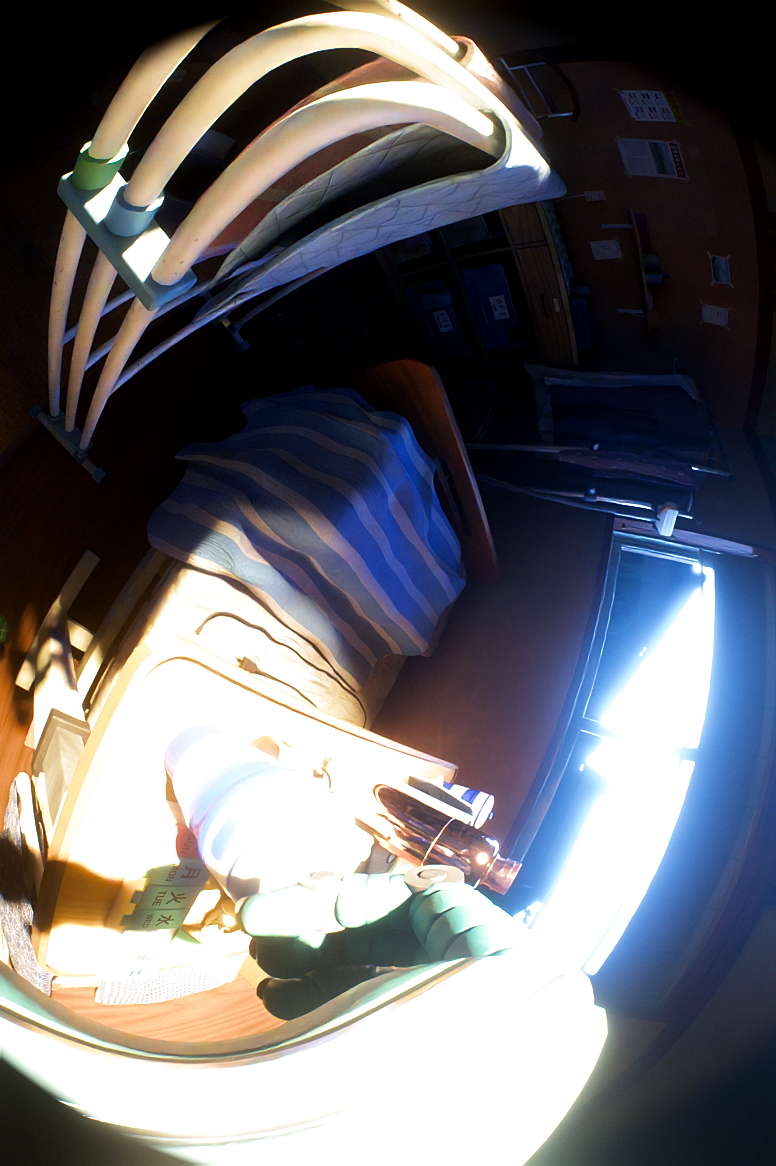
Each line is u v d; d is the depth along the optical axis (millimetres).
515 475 1596
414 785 517
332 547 587
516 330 1130
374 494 617
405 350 1380
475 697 1096
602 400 985
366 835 325
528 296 955
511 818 826
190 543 518
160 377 641
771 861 313
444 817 345
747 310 565
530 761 902
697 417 775
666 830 605
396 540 737
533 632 1132
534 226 659
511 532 1412
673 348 1035
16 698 480
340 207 181
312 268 239
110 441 596
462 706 1097
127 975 104
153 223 73
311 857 131
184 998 410
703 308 739
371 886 50
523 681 1054
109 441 594
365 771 408
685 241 508
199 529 524
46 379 403
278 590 648
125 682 162
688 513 833
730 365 869
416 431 778
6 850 209
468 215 179
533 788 838
